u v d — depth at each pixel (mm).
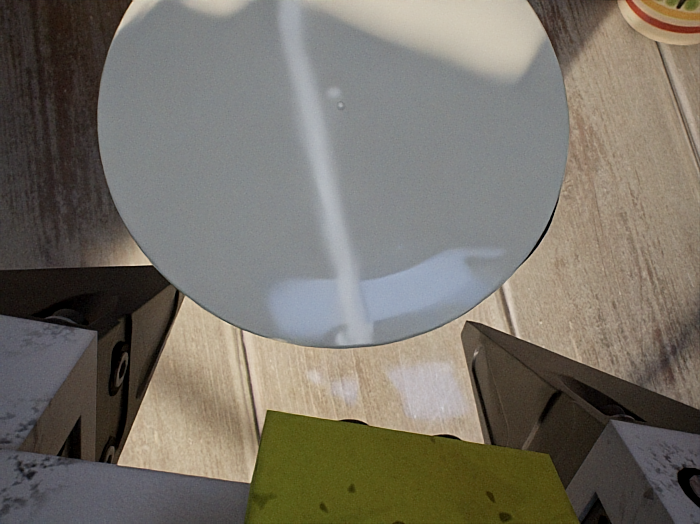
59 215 261
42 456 50
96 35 282
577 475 83
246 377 254
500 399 114
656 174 297
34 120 270
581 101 302
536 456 52
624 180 295
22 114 270
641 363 274
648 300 282
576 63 307
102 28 283
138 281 106
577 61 307
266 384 254
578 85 304
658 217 292
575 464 84
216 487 52
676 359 276
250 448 248
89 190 265
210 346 255
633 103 305
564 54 308
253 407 251
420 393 260
